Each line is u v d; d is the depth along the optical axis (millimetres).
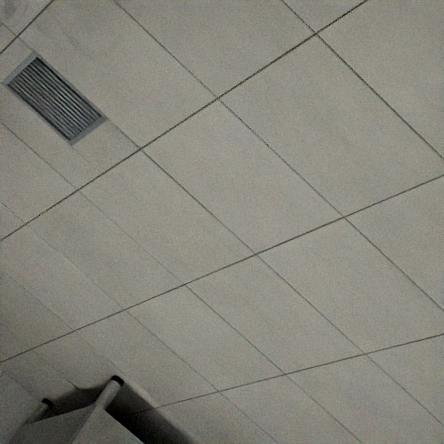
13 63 2689
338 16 2058
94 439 3582
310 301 2788
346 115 2236
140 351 3470
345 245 2548
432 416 2890
